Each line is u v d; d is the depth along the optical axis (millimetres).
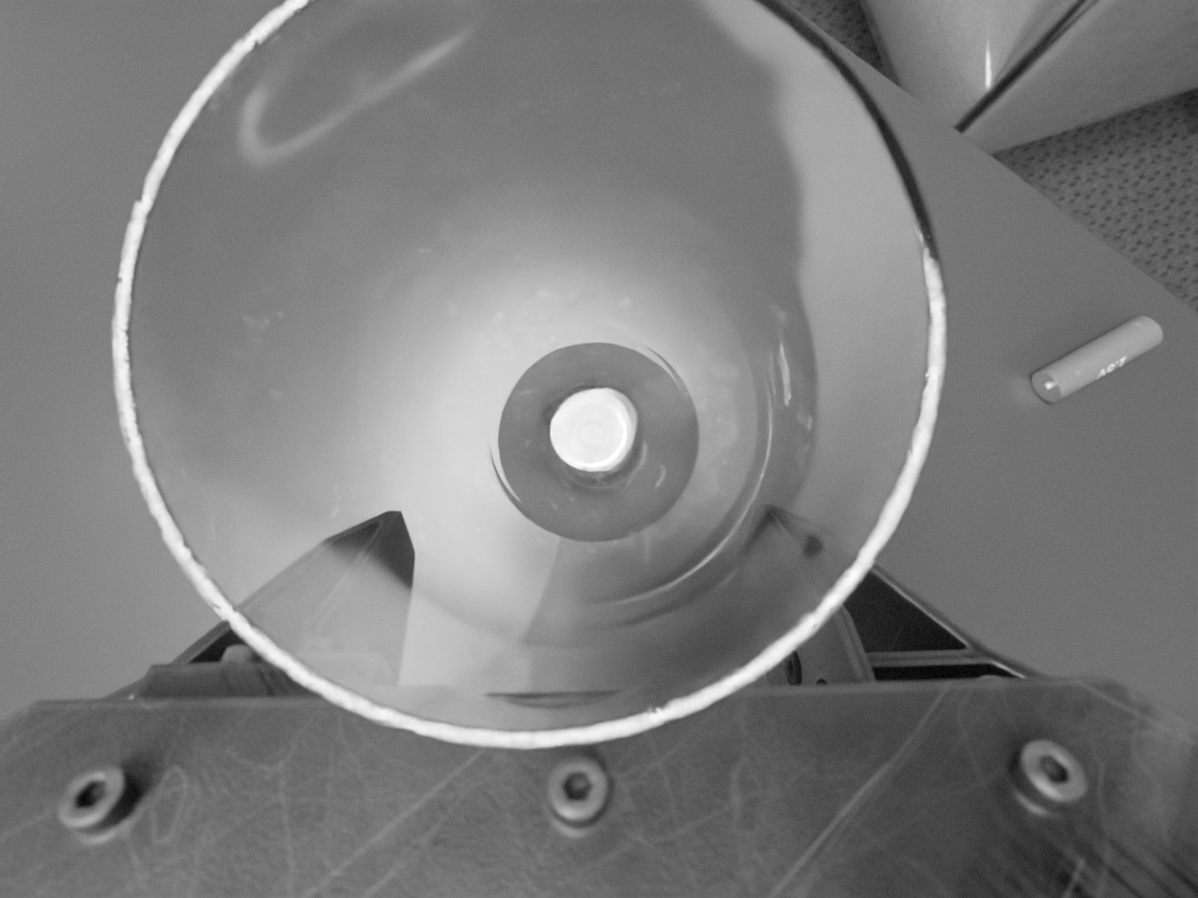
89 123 284
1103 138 1037
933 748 51
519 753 51
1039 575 259
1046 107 634
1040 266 265
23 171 284
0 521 277
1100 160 1035
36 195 283
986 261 266
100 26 286
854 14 1062
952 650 93
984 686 55
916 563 261
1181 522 258
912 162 269
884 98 271
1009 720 53
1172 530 258
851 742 52
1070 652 257
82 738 52
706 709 54
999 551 260
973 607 259
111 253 280
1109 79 606
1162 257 1024
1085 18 489
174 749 51
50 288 281
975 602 259
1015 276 265
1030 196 266
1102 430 261
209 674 60
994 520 261
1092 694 55
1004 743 51
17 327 281
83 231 281
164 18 285
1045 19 523
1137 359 262
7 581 275
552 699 55
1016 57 568
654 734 52
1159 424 260
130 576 273
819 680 92
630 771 50
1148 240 1026
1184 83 691
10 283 282
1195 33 556
